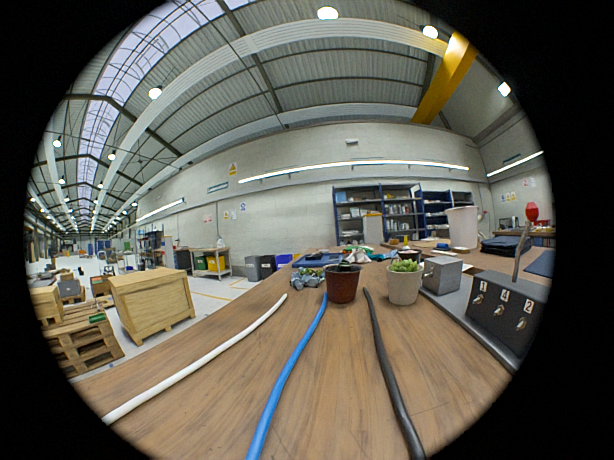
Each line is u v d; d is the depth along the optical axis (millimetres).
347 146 3182
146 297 1052
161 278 1290
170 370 101
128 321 738
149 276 1245
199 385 94
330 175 3272
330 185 3337
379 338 160
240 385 109
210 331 221
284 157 3623
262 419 60
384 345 151
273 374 132
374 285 395
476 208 429
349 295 314
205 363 134
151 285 1141
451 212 585
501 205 1309
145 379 64
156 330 1026
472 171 2000
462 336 83
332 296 329
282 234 3669
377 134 2937
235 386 106
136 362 83
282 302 363
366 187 2869
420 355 102
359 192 3160
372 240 1609
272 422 60
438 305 183
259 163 3817
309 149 3443
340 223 3299
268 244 3773
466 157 2030
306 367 142
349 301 317
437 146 2401
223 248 3776
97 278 1539
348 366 131
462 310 125
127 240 12866
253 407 78
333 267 371
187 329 214
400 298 247
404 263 253
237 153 4019
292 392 102
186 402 62
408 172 2730
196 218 4484
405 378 80
